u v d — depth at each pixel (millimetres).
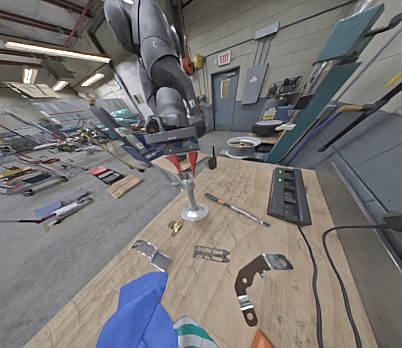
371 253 217
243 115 3235
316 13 1549
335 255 260
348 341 172
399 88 275
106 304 238
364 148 361
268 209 366
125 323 203
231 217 374
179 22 2208
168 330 199
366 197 293
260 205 400
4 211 1656
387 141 305
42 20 2803
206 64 2590
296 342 177
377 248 212
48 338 209
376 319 178
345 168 397
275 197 375
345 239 271
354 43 301
